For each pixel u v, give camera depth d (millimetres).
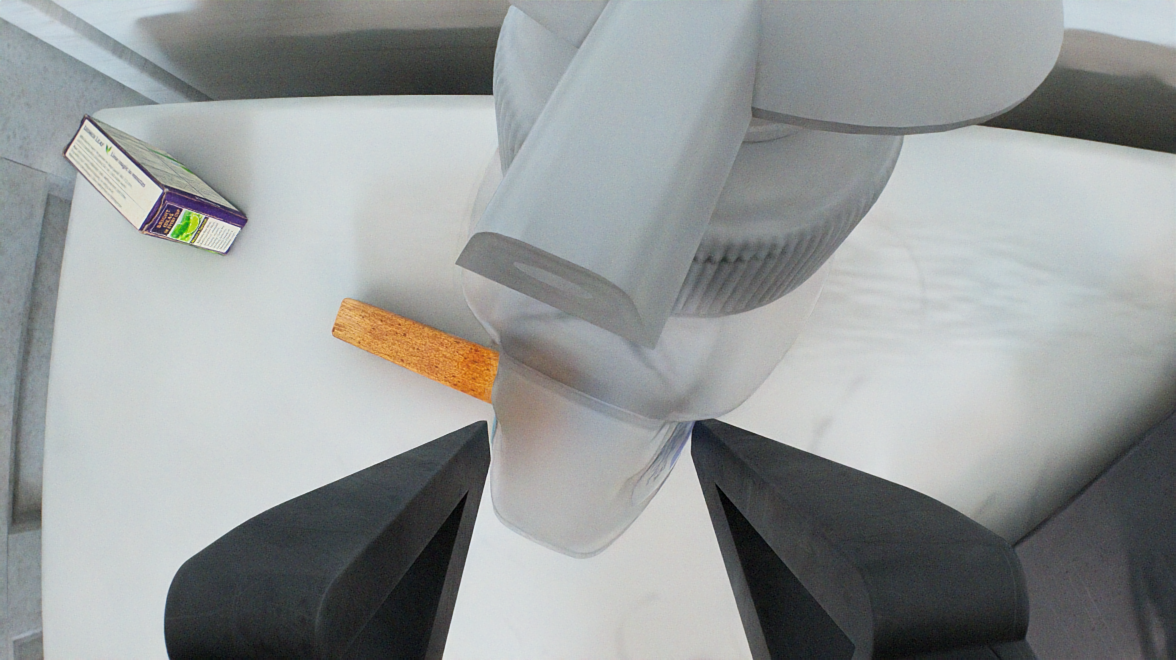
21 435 504
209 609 68
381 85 577
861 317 334
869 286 335
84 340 397
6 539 475
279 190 384
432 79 558
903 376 329
